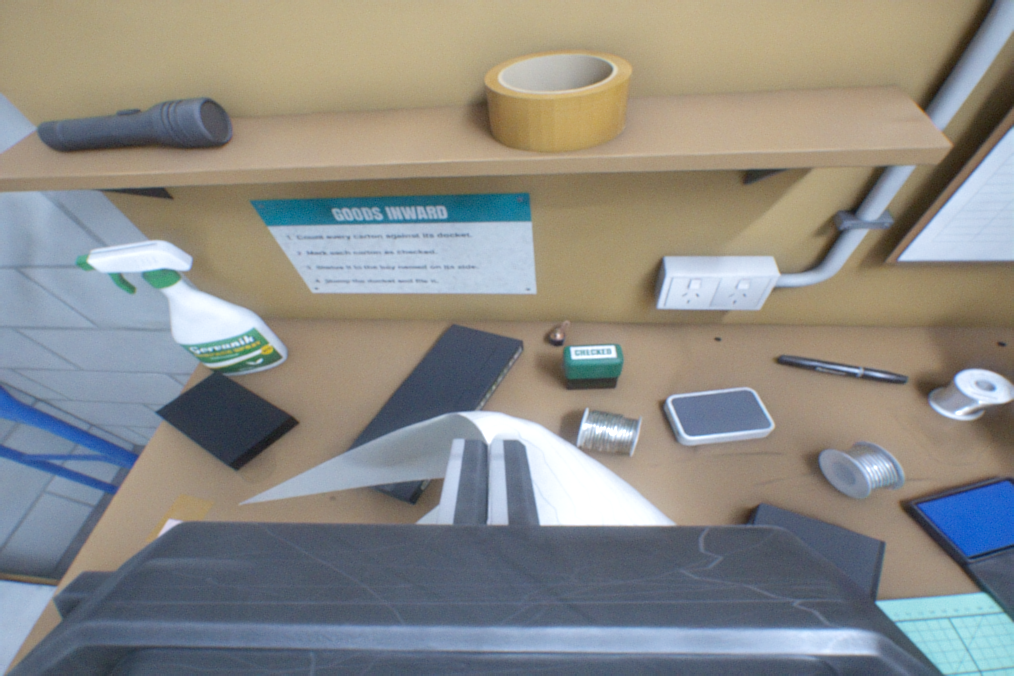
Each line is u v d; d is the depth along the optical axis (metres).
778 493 0.551
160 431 0.693
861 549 0.479
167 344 1.020
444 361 0.688
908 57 0.384
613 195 0.531
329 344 0.768
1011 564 0.478
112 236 0.728
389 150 0.413
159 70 0.453
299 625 0.062
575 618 0.063
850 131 0.363
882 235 0.542
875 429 0.588
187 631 0.061
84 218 0.699
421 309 0.755
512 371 0.700
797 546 0.076
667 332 0.717
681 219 0.551
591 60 0.388
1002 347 0.644
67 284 0.854
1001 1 0.332
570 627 0.061
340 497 0.602
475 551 0.075
